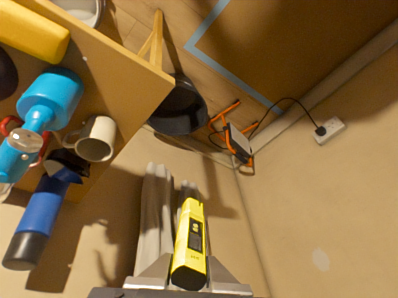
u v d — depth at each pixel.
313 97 1.458
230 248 1.195
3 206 0.708
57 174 0.629
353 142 1.167
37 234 0.569
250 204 1.503
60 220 0.782
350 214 1.040
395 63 1.176
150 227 0.898
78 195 0.796
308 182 1.262
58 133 0.619
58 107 0.437
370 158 1.076
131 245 0.880
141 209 0.953
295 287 1.083
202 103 1.288
